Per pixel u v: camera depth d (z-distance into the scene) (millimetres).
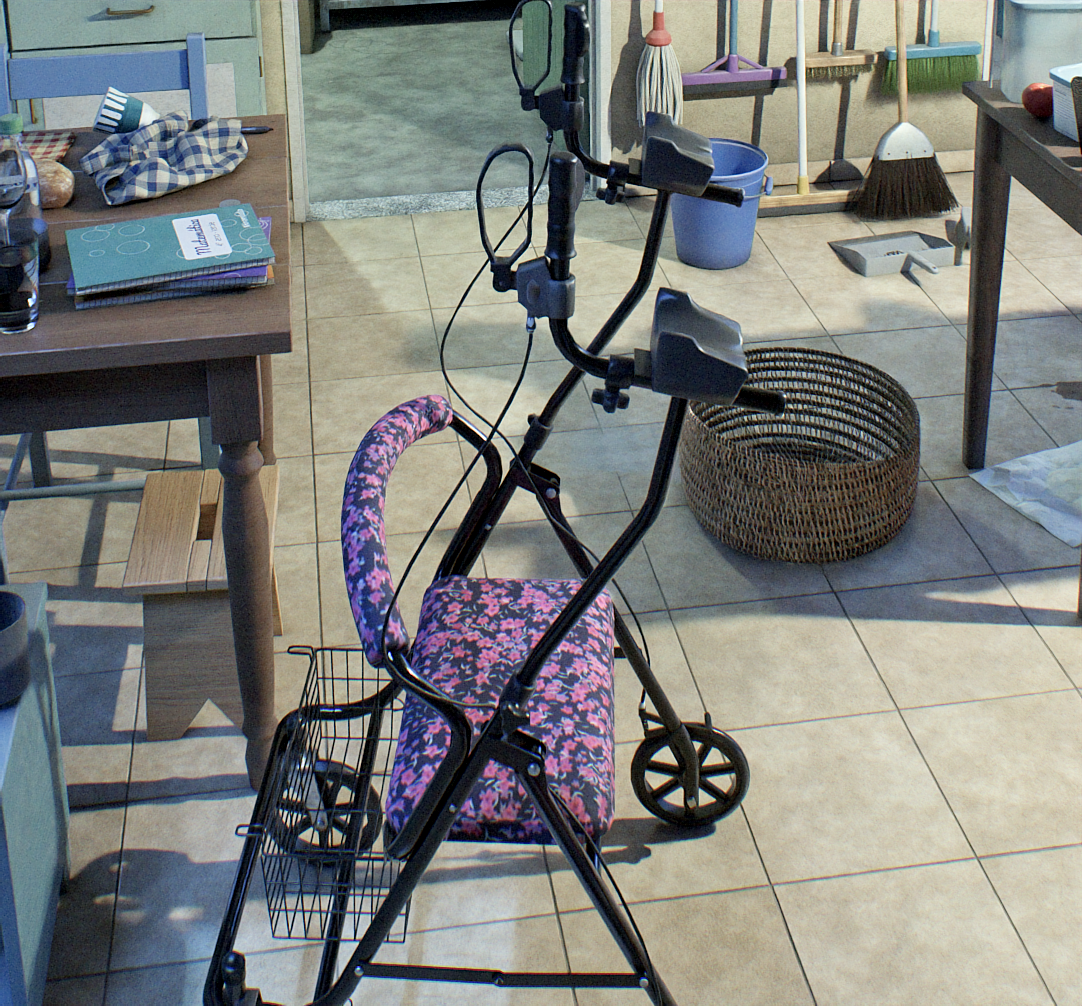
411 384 3536
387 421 1966
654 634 2719
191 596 2437
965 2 4483
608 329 2061
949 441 3270
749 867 2242
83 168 2631
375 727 2188
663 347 1474
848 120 4532
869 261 3981
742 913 2168
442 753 1805
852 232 4245
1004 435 3288
